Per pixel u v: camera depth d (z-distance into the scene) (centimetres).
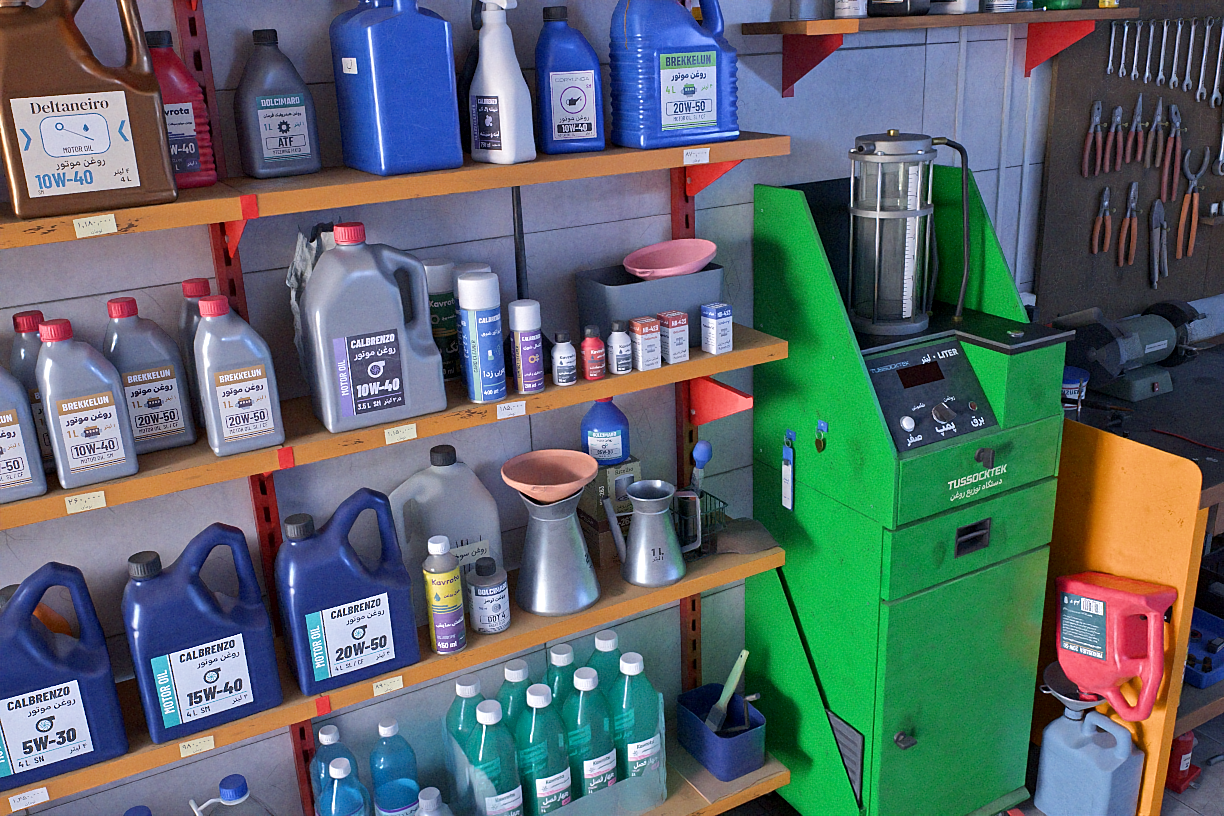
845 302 243.2
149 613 162.4
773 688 250.1
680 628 247.6
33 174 139.1
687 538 220.0
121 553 182.8
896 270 248.1
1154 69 269.6
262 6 170.6
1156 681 230.9
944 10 221.8
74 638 165.4
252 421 161.9
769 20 216.2
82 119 140.1
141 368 160.3
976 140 251.7
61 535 177.3
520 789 208.4
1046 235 266.5
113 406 152.2
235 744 202.3
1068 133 260.7
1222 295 315.5
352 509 177.7
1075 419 259.4
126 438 154.5
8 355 166.4
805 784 246.1
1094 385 273.8
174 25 165.3
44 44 136.1
